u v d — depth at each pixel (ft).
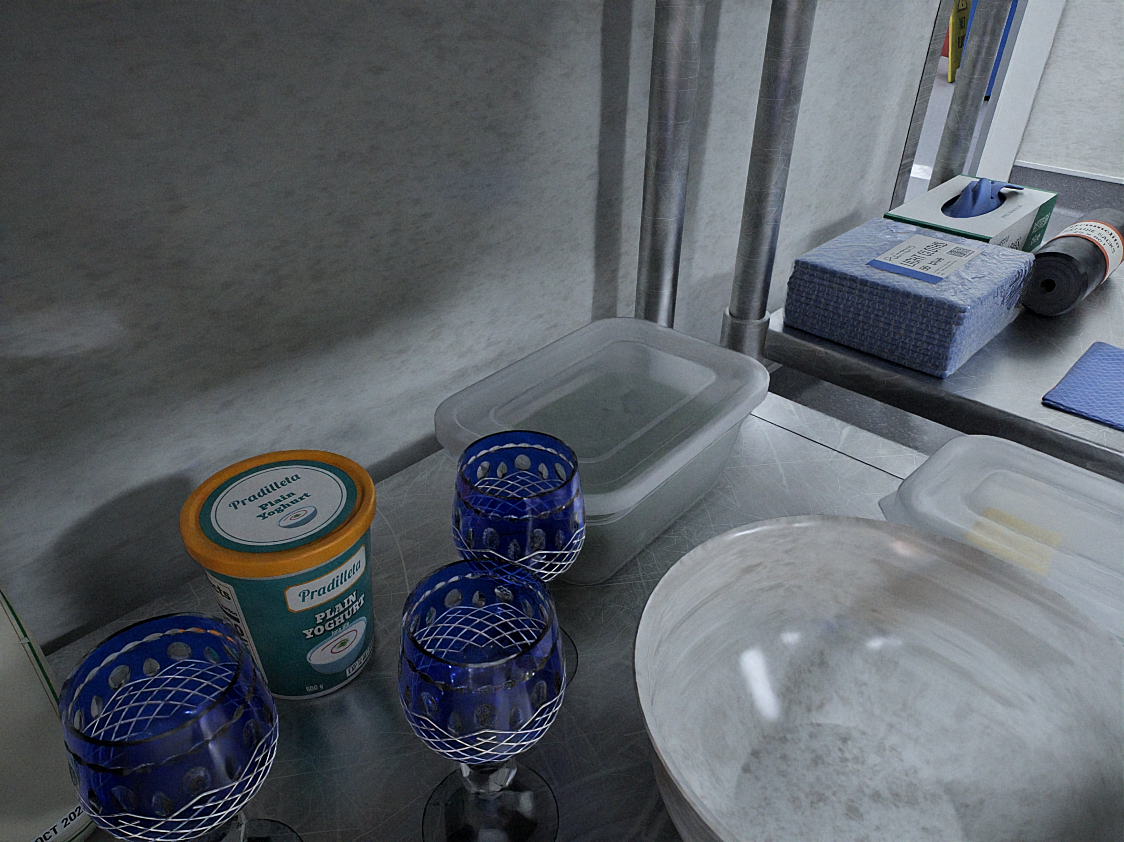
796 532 1.450
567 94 2.186
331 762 1.409
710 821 0.974
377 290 1.969
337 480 1.467
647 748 1.441
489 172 2.088
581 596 1.746
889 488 2.085
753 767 1.403
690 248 2.917
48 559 1.634
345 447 2.083
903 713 1.455
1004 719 1.369
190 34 1.461
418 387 2.191
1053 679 1.313
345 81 1.707
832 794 1.365
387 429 2.166
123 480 1.683
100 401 1.588
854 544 1.461
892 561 1.456
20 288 1.417
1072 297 2.859
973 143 8.514
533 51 2.045
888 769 1.406
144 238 1.532
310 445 1.999
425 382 2.203
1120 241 3.059
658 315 2.508
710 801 1.301
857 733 1.464
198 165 1.554
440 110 1.907
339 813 1.333
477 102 1.976
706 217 2.916
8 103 1.310
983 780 1.345
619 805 1.351
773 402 2.429
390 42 1.749
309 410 1.956
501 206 2.163
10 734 1.117
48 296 1.453
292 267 1.778
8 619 1.077
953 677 1.437
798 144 3.201
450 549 1.864
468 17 1.868
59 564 1.654
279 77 1.603
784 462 2.172
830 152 3.424
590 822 1.326
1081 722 1.265
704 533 1.925
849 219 3.822
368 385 2.061
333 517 1.381
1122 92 6.133
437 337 2.172
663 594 1.300
